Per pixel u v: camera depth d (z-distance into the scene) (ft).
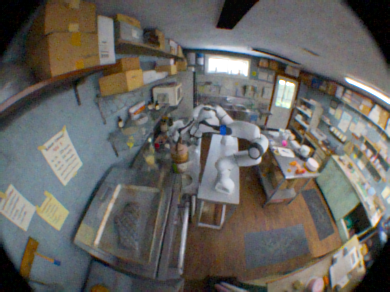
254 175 8.160
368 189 2.273
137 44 2.161
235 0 1.034
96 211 1.913
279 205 6.088
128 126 4.122
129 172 2.845
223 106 11.471
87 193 2.208
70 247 1.261
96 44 1.044
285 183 5.660
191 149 5.387
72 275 0.904
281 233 4.681
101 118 2.686
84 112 2.062
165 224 1.946
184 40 5.300
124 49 2.311
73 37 0.617
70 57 0.730
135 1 1.066
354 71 1.304
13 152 0.491
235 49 7.152
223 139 5.694
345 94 3.962
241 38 3.989
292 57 4.635
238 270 3.621
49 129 1.212
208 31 3.579
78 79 1.508
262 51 5.297
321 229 4.019
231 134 2.614
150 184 2.595
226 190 3.718
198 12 1.911
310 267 1.380
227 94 11.023
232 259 4.098
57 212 1.249
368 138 2.637
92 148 2.452
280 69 7.920
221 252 4.432
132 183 2.587
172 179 2.725
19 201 0.489
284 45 3.170
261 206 6.220
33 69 0.442
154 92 5.425
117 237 1.589
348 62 1.177
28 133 0.772
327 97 6.457
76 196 1.849
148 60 4.756
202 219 5.869
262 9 1.228
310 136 7.974
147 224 1.873
